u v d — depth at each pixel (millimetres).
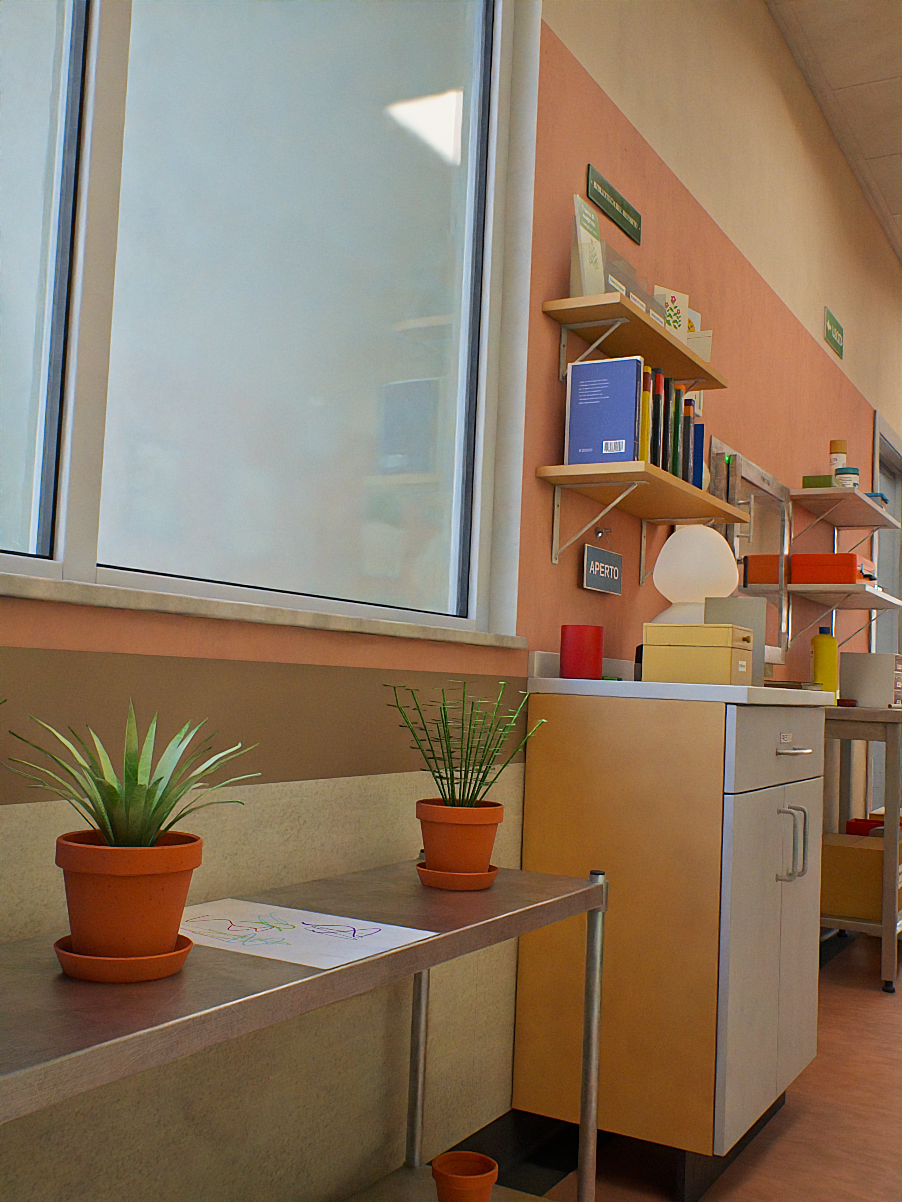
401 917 1377
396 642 1845
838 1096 2660
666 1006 2057
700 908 2041
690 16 3037
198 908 1375
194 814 1447
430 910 1427
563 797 2183
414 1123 1803
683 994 2044
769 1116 2488
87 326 1373
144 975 1042
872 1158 2308
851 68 4000
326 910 1399
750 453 3537
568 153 2391
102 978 1034
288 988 1057
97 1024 913
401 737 1855
